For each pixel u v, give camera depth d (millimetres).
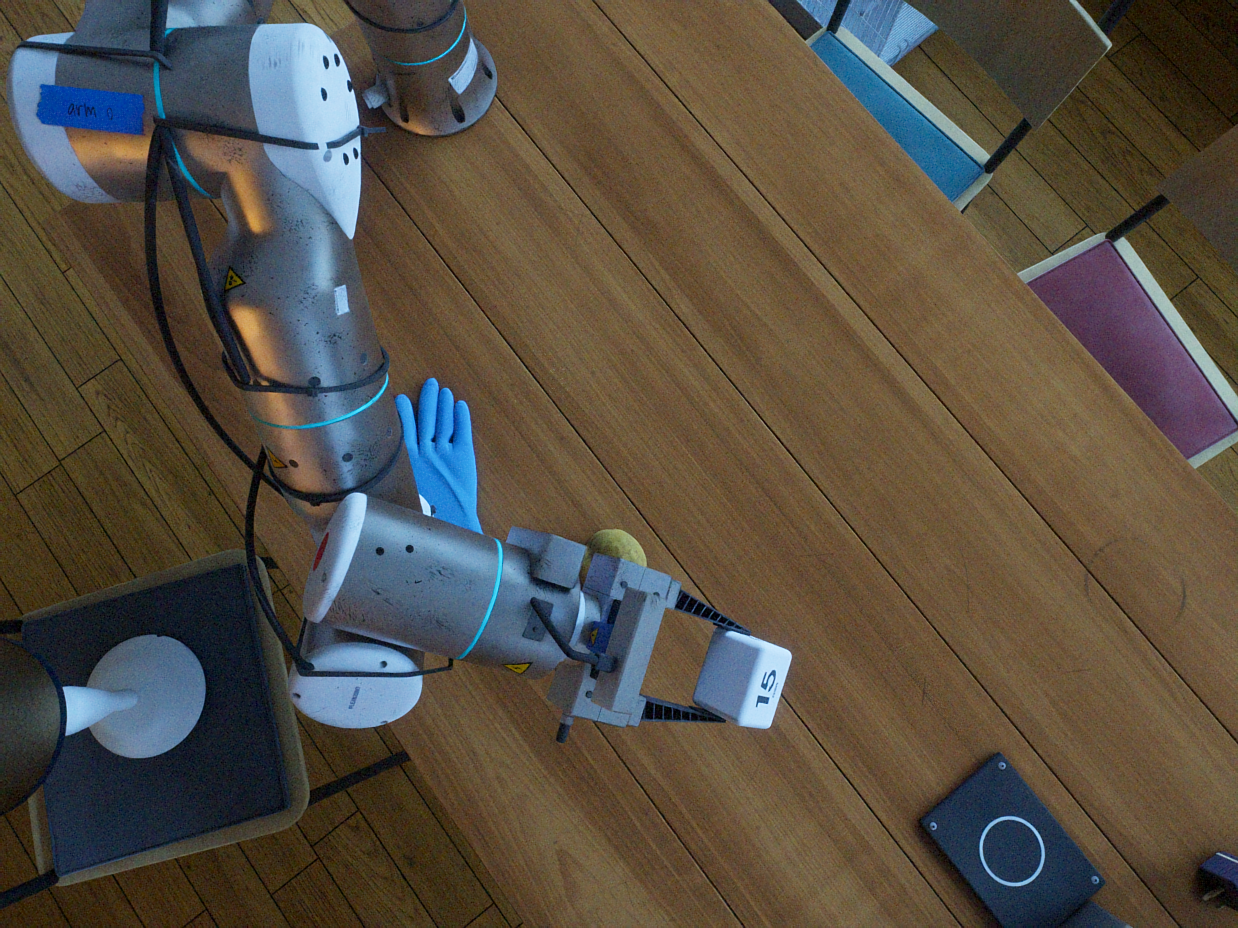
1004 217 1831
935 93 1888
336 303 538
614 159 1041
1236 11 1931
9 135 1860
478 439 972
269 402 560
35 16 1917
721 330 999
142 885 1567
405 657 612
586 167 1038
